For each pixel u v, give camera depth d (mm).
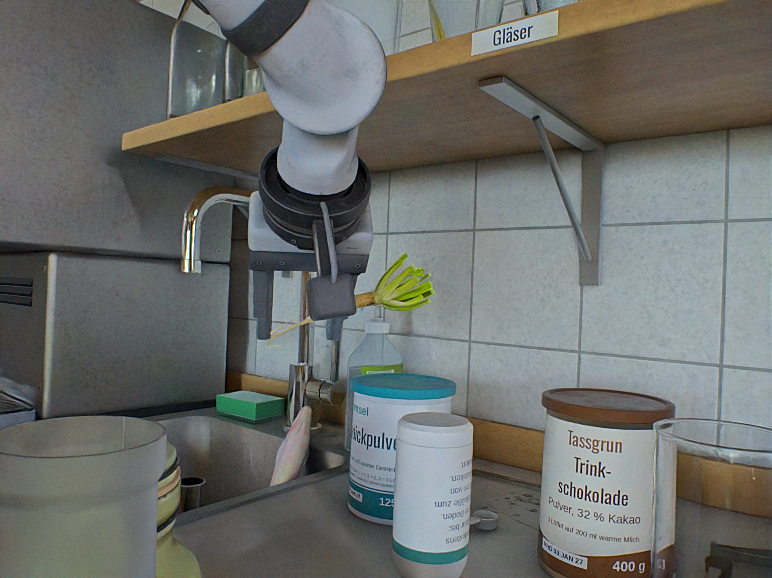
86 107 804
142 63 867
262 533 492
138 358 876
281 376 1011
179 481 299
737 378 575
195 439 904
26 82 743
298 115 287
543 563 444
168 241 910
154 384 898
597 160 667
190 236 697
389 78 496
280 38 257
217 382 988
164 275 907
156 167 891
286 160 324
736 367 576
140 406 882
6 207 730
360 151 754
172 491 286
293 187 336
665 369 619
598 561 409
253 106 614
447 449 342
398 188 860
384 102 553
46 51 761
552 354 700
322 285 313
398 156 774
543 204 714
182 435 890
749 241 572
